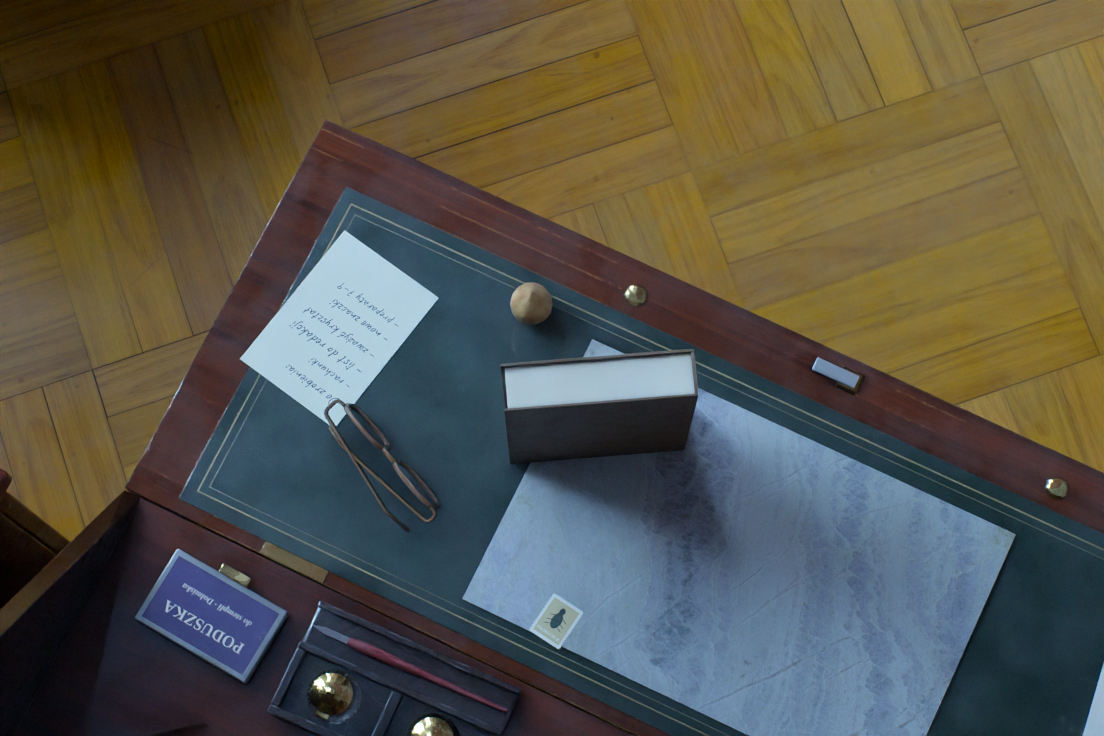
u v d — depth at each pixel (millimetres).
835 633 1907
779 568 1921
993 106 2823
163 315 2775
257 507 1942
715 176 2807
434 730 1831
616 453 1937
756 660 1902
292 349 1976
